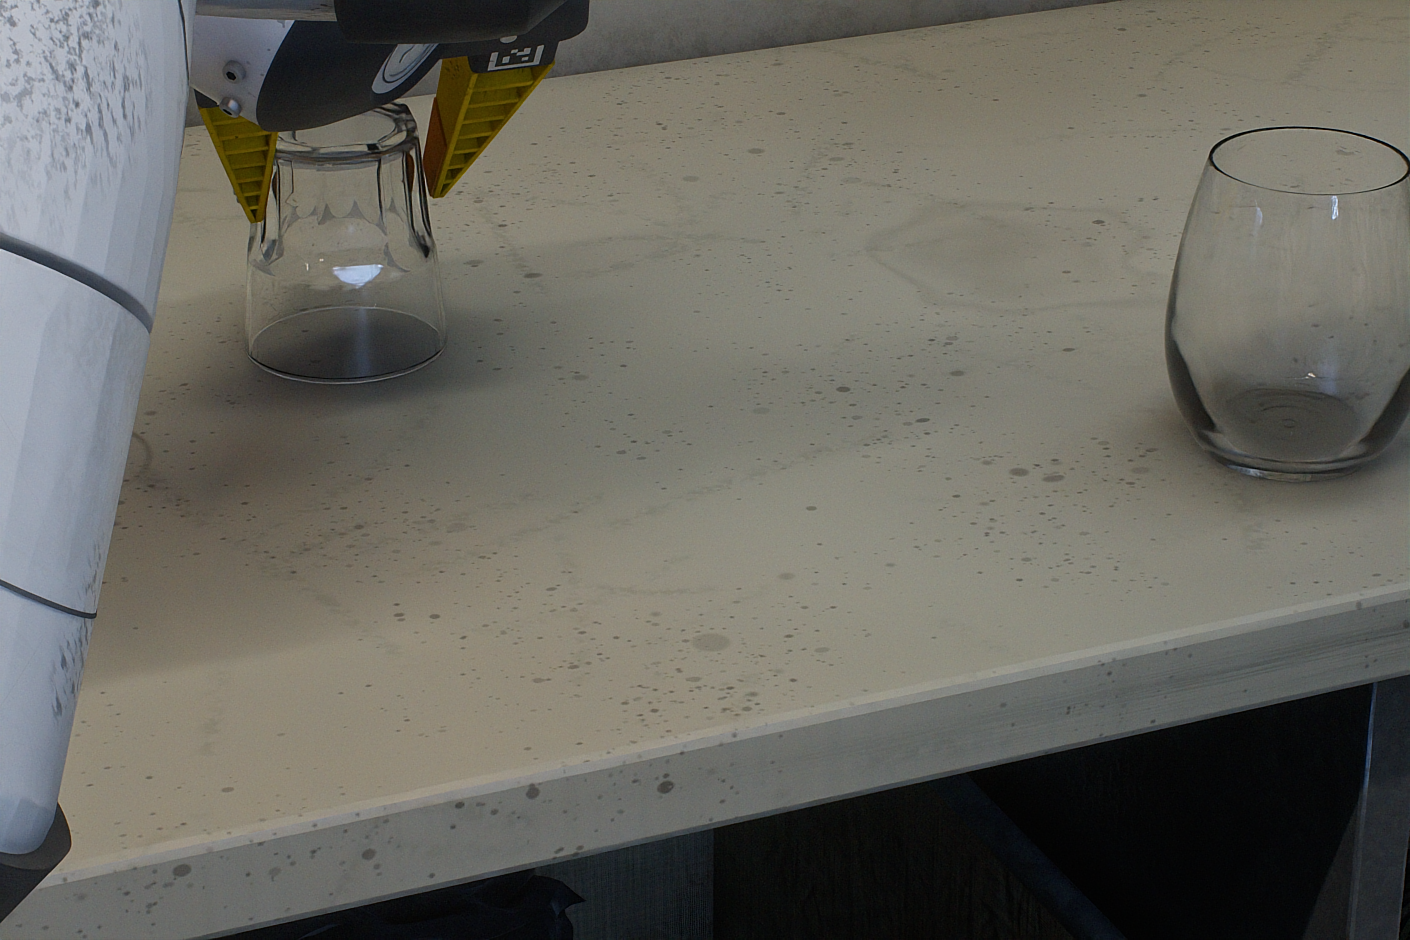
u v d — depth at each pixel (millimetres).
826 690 1089
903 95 1595
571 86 1606
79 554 453
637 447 1251
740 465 1238
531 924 1447
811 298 1377
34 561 442
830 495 1216
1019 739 1113
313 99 944
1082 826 1416
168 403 1286
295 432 1263
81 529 453
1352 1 1722
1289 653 1143
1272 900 1280
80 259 446
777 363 1319
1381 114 1573
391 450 1249
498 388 1298
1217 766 1302
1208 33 1677
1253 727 1272
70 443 447
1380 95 1596
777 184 1492
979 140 1541
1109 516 1201
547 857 1058
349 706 1080
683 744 1063
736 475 1230
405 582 1156
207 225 1448
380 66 943
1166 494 1217
